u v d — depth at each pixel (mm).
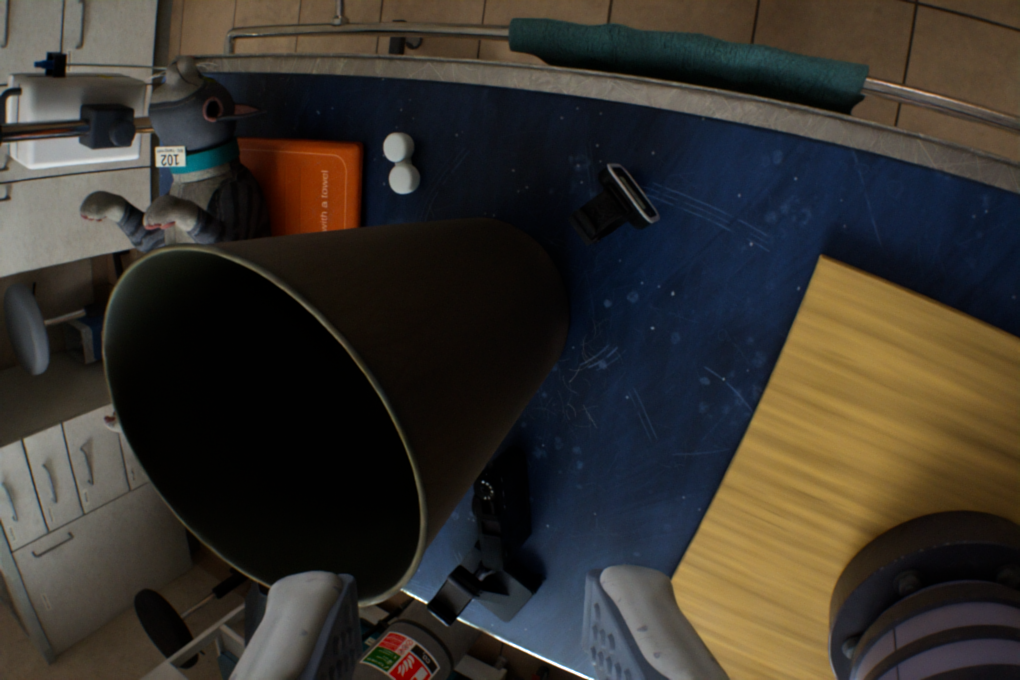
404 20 1237
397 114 539
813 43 975
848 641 408
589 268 497
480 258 398
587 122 463
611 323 501
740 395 467
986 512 378
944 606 328
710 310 460
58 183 1484
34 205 1431
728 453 483
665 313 478
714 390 475
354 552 341
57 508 1710
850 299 395
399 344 263
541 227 506
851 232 396
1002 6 792
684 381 485
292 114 596
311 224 601
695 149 432
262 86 606
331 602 79
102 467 1868
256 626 444
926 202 366
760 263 433
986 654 273
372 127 555
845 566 443
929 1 854
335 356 507
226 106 523
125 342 351
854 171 384
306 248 295
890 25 901
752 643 501
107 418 579
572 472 557
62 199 1512
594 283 498
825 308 405
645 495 529
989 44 825
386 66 596
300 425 454
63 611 1770
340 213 579
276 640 68
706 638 521
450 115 515
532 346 402
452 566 665
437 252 366
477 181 521
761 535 471
